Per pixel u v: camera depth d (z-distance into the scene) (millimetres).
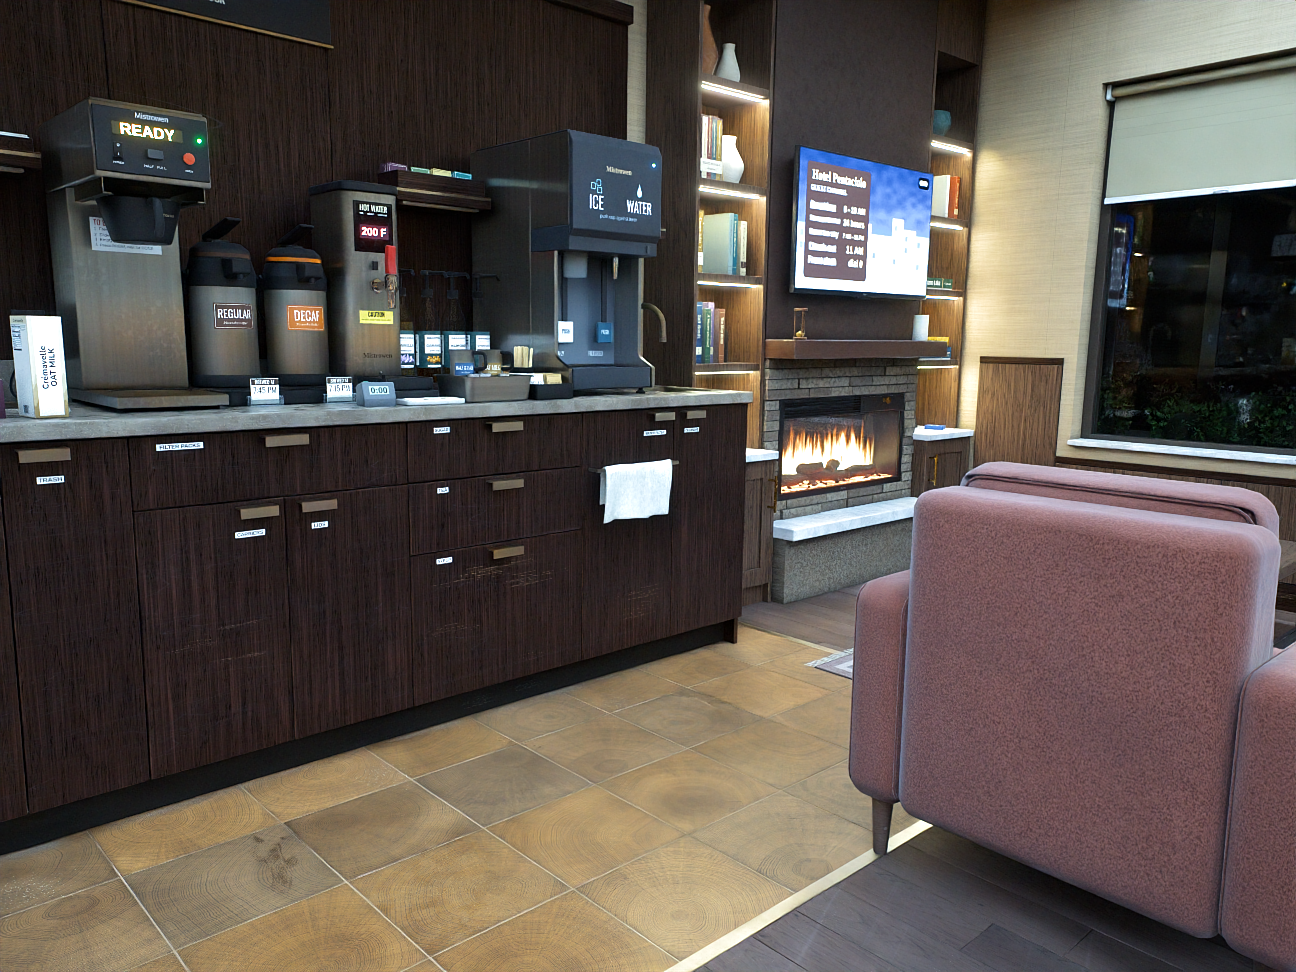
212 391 2449
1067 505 1732
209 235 2533
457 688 2691
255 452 2237
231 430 2176
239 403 2400
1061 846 1733
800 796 2351
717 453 3283
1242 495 1618
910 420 4706
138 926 1824
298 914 1860
